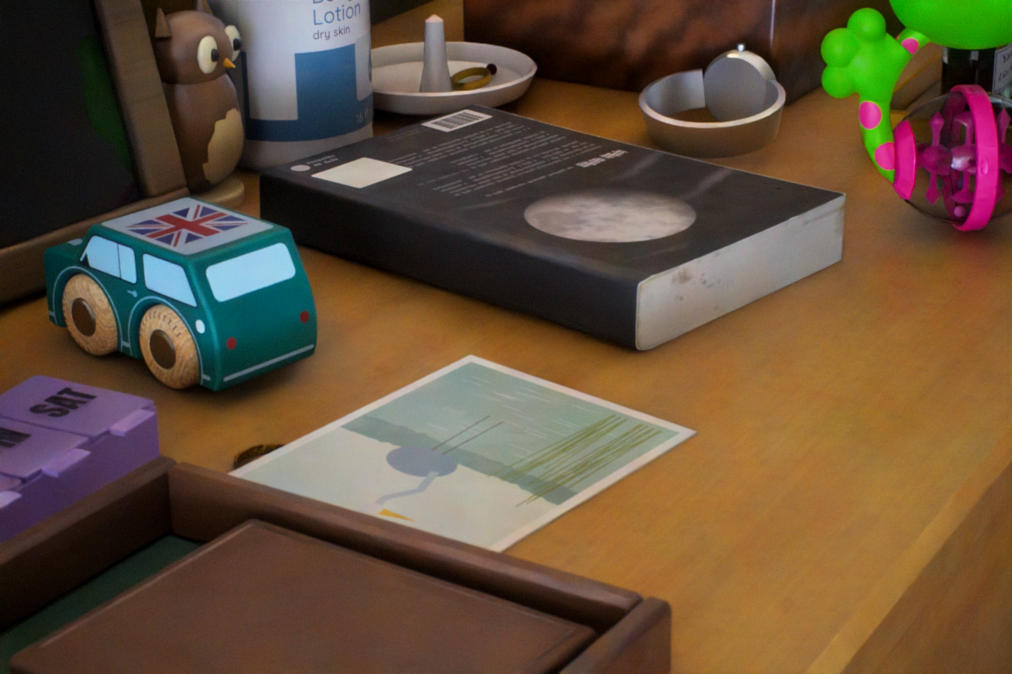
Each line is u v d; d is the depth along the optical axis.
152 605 0.546
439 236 0.811
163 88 0.891
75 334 0.766
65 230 0.826
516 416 0.706
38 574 0.579
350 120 0.959
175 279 0.715
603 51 1.078
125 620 0.539
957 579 0.708
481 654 0.521
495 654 0.521
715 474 0.670
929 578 0.629
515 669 0.515
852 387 0.731
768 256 0.807
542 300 0.783
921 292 0.813
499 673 0.513
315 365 0.756
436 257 0.815
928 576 0.627
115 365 0.758
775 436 0.695
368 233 0.838
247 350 0.720
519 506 0.648
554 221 0.813
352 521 0.583
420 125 0.933
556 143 0.908
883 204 0.910
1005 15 0.833
